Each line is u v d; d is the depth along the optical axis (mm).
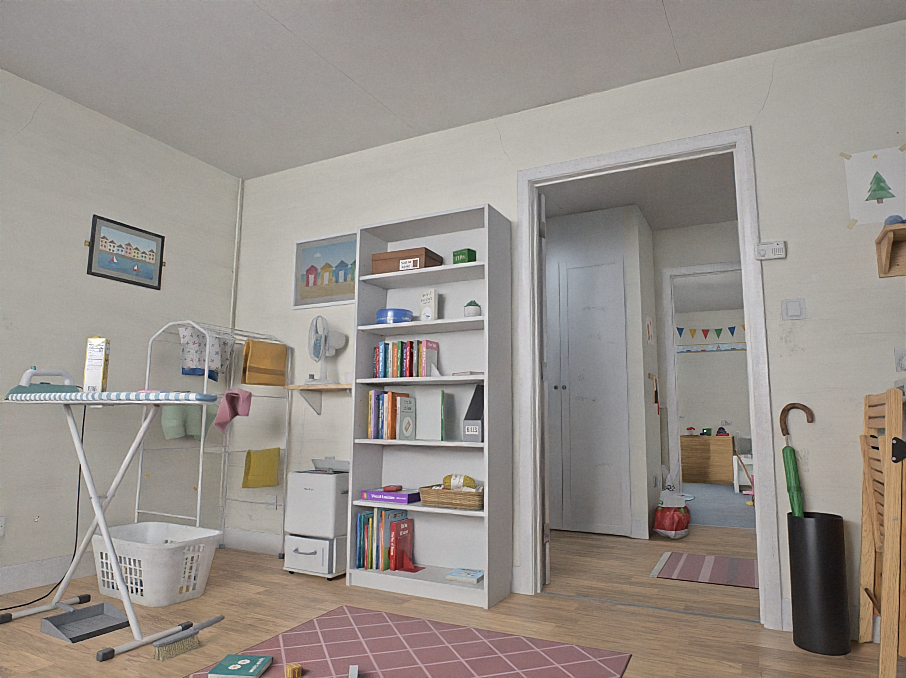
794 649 2017
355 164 3515
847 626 1979
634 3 2234
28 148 2746
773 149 2448
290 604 2499
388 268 2984
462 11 2294
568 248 4525
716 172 3752
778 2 2207
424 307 3017
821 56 2404
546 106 2971
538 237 3024
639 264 4265
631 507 4064
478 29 2401
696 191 4068
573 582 2892
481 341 2932
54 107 2862
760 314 2379
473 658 1933
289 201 3733
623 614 2406
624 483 4087
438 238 3129
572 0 2224
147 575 2419
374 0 2236
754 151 2482
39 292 2761
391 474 3077
